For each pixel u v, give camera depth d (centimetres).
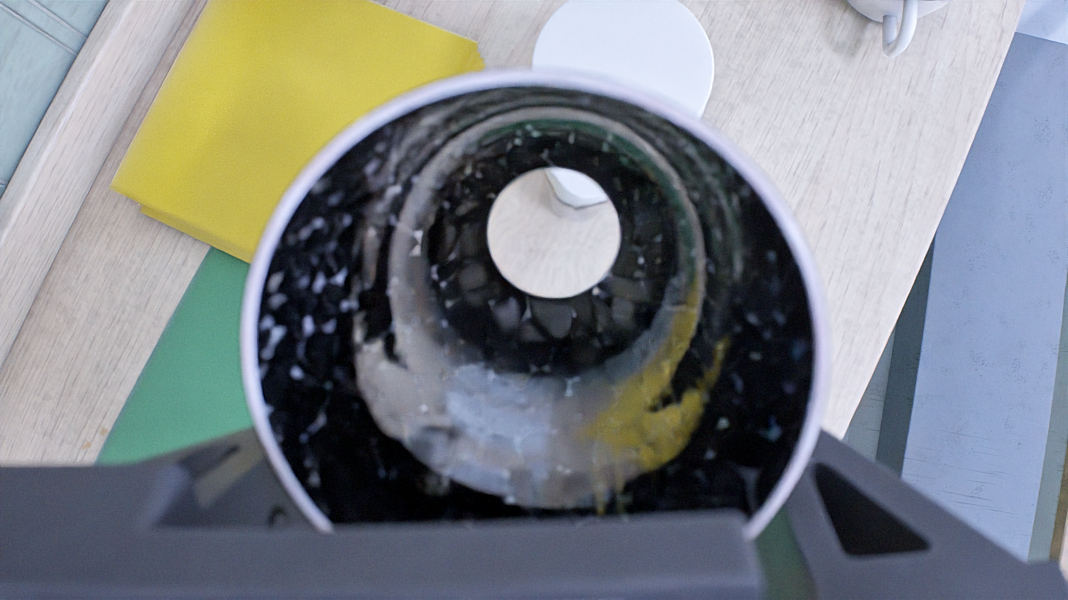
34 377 43.7
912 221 40.2
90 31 40.7
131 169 42.0
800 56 41.7
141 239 44.0
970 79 40.7
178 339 43.0
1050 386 95.7
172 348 43.0
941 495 95.6
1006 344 96.8
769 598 10.6
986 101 40.6
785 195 41.0
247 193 42.4
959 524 9.1
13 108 38.1
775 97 41.6
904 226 40.2
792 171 41.1
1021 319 97.0
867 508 9.9
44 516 7.1
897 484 9.9
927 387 97.2
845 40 41.6
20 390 43.7
